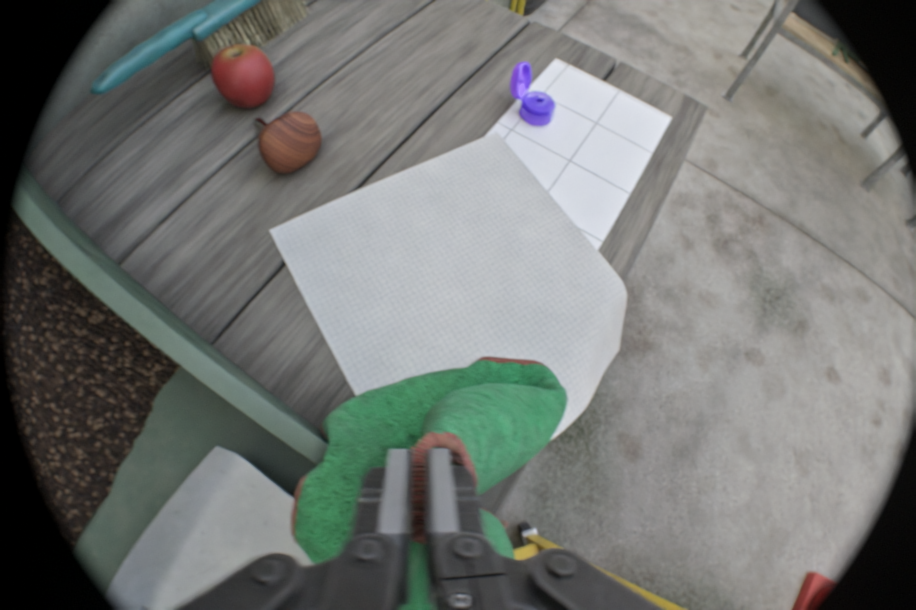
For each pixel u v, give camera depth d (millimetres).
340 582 70
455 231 366
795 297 1394
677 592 990
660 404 1197
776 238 1496
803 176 1660
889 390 1274
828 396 1247
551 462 1108
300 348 313
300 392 300
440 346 322
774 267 1438
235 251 342
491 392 207
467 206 378
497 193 386
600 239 376
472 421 157
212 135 392
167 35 355
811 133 1798
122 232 341
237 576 68
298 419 252
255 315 321
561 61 477
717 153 1652
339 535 204
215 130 395
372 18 487
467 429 147
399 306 333
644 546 1035
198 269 333
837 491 1118
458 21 496
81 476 243
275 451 277
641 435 1156
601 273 360
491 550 80
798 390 1248
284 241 349
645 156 424
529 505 1060
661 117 452
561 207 387
